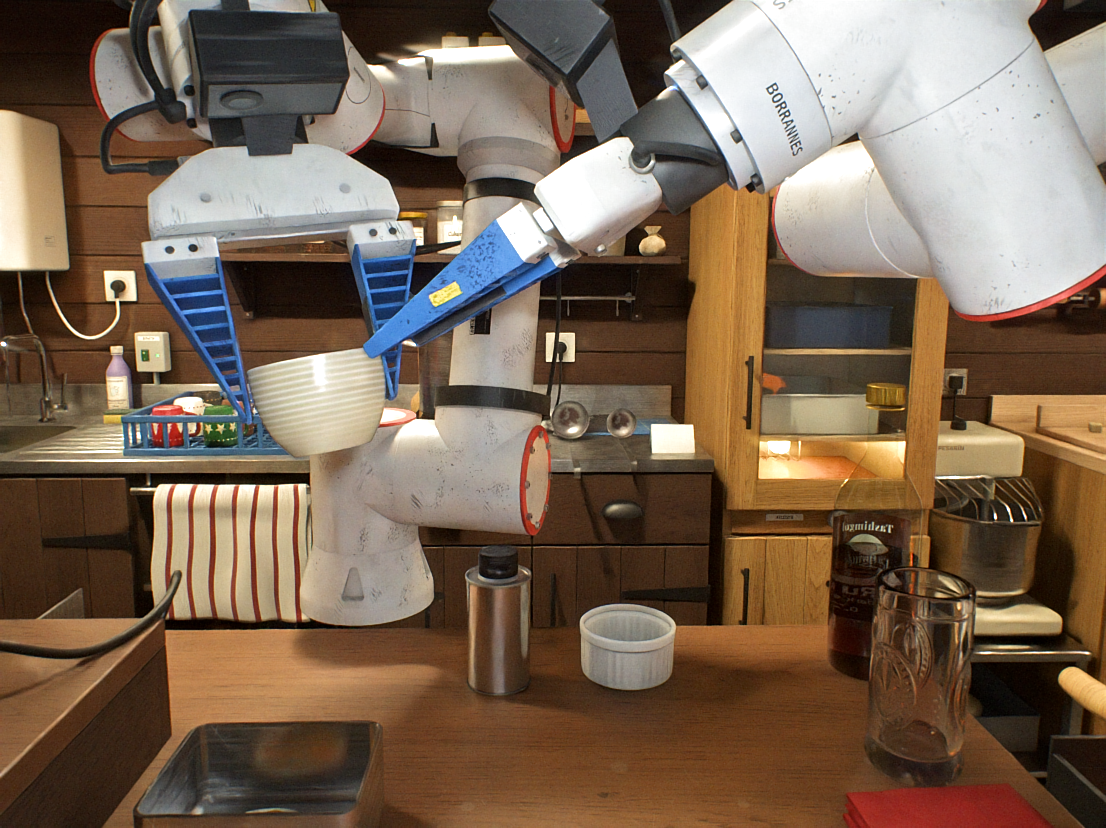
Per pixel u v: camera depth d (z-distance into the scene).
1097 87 0.478
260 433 1.935
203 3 0.455
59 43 2.309
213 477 2.398
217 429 1.969
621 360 2.492
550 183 0.341
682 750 0.668
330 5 2.319
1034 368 2.537
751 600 2.043
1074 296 2.508
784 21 0.347
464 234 0.923
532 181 0.917
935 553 2.170
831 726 0.705
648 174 0.364
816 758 0.659
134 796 0.607
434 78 0.924
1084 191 0.365
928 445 1.999
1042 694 2.287
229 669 0.799
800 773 0.639
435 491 0.867
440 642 0.859
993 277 0.383
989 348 2.523
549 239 0.355
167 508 1.839
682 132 0.369
